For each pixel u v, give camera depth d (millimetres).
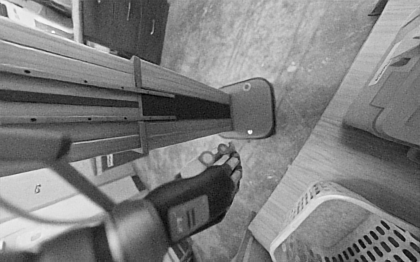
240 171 169
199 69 1175
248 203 969
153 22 1292
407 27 307
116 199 2073
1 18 122
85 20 916
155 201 89
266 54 777
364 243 401
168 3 1365
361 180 435
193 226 98
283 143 768
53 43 157
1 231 1238
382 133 241
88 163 2562
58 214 1576
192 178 112
